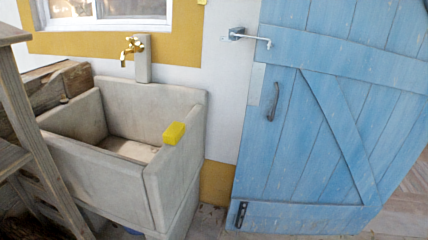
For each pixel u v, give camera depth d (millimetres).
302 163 910
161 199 633
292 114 791
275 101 706
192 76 993
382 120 760
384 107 730
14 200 720
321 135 826
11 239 600
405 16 549
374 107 736
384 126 773
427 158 2124
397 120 752
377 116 754
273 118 742
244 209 1037
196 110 929
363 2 553
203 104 993
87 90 1121
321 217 1081
